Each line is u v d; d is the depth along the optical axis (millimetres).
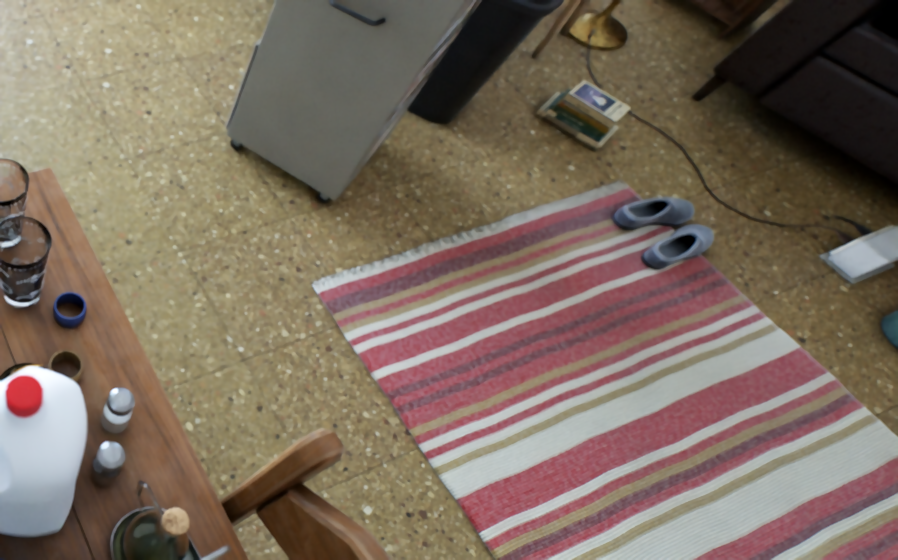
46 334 891
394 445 1647
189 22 2433
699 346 1851
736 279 1987
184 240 1924
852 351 1881
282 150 1964
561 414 1716
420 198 2070
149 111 2183
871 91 2025
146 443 824
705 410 1750
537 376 1769
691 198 2146
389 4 1470
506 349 1805
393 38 1516
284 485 681
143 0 2481
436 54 1625
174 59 2323
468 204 2071
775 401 1778
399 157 2155
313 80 1731
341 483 1589
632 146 2254
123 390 770
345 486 1586
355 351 1775
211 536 772
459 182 2116
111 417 796
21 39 2323
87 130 2120
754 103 2404
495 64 1997
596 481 1629
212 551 763
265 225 1973
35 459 521
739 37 2600
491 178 2135
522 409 1716
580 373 1782
